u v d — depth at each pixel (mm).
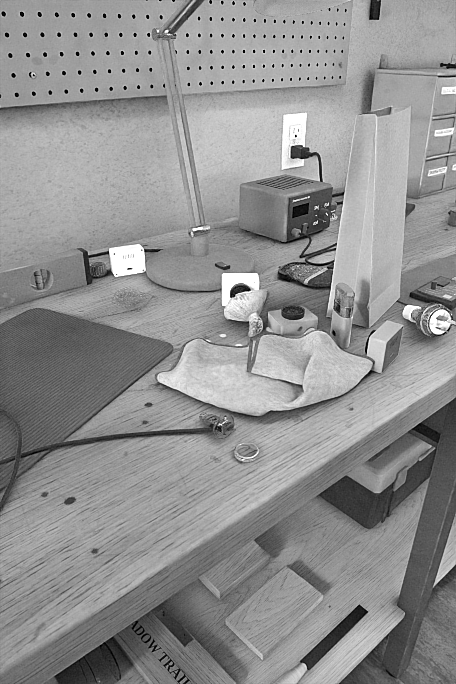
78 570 365
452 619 1281
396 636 1101
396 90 1191
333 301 691
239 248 940
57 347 629
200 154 1025
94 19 783
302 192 935
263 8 561
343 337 623
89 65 805
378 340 567
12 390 551
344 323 614
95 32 791
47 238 892
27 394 545
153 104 923
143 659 956
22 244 868
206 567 405
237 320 680
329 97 1188
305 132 1175
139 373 580
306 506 1304
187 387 539
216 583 1083
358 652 985
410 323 689
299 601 1060
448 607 1310
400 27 1250
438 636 1244
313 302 744
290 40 1029
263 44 993
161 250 875
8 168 809
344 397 545
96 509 414
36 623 330
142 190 974
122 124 901
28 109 795
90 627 343
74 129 851
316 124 1194
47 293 761
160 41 726
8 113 779
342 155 1289
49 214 879
